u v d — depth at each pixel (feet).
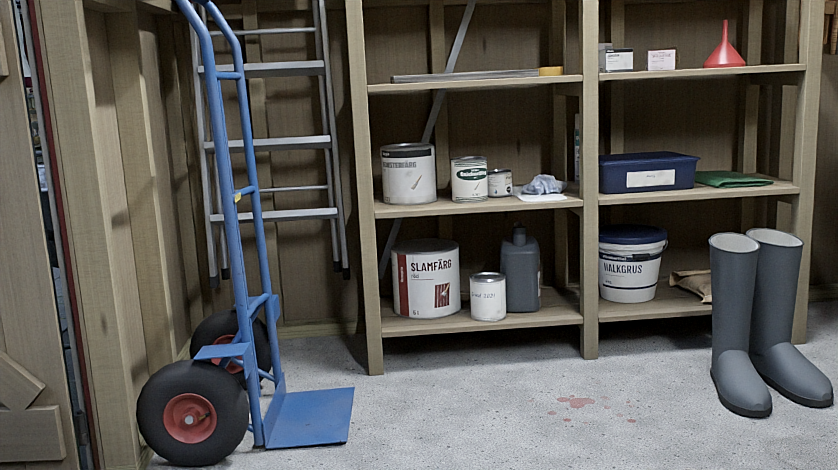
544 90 8.780
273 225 8.624
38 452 5.550
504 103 8.777
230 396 5.845
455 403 6.950
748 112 8.615
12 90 5.101
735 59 7.514
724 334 6.845
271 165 8.645
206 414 5.897
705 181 8.016
